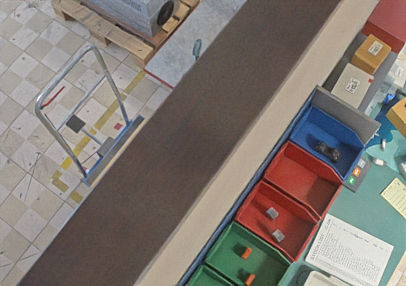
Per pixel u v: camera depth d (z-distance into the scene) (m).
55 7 3.194
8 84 3.114
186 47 2.997
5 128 3.002
